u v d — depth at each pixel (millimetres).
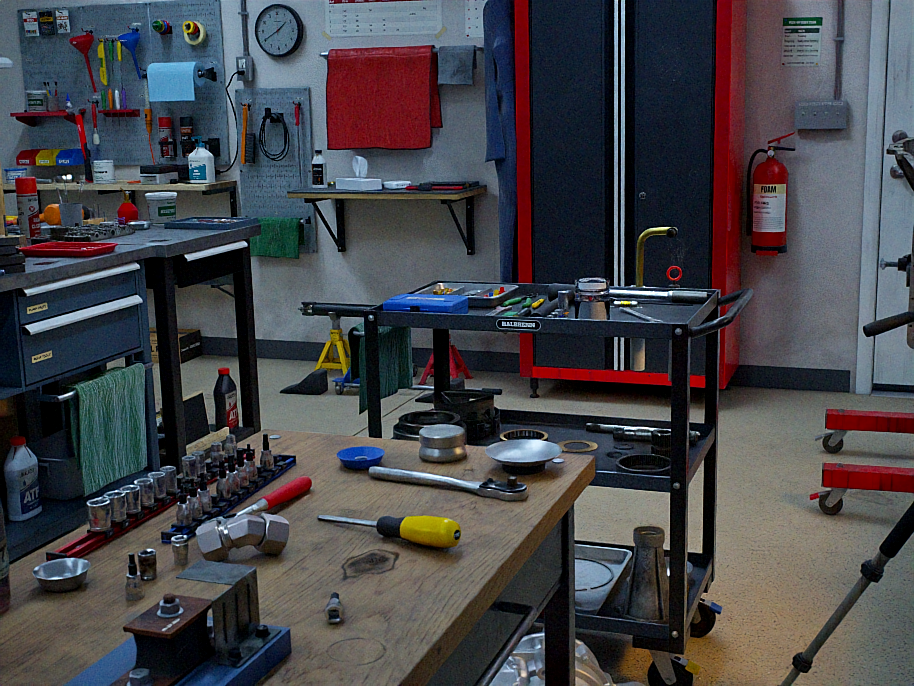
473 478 1537
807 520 3791
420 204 5853
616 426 2958
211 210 6262
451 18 5615
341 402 5383
